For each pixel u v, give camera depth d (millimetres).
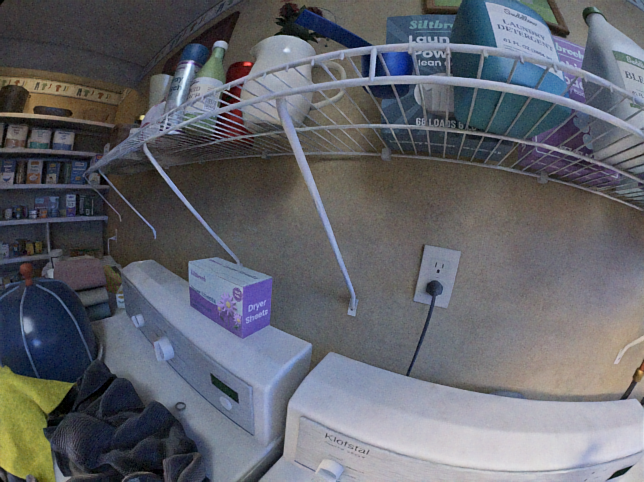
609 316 209
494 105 156
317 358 532
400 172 413
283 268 556
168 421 236
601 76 77
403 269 425
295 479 234
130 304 522
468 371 368
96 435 127
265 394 273
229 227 639
